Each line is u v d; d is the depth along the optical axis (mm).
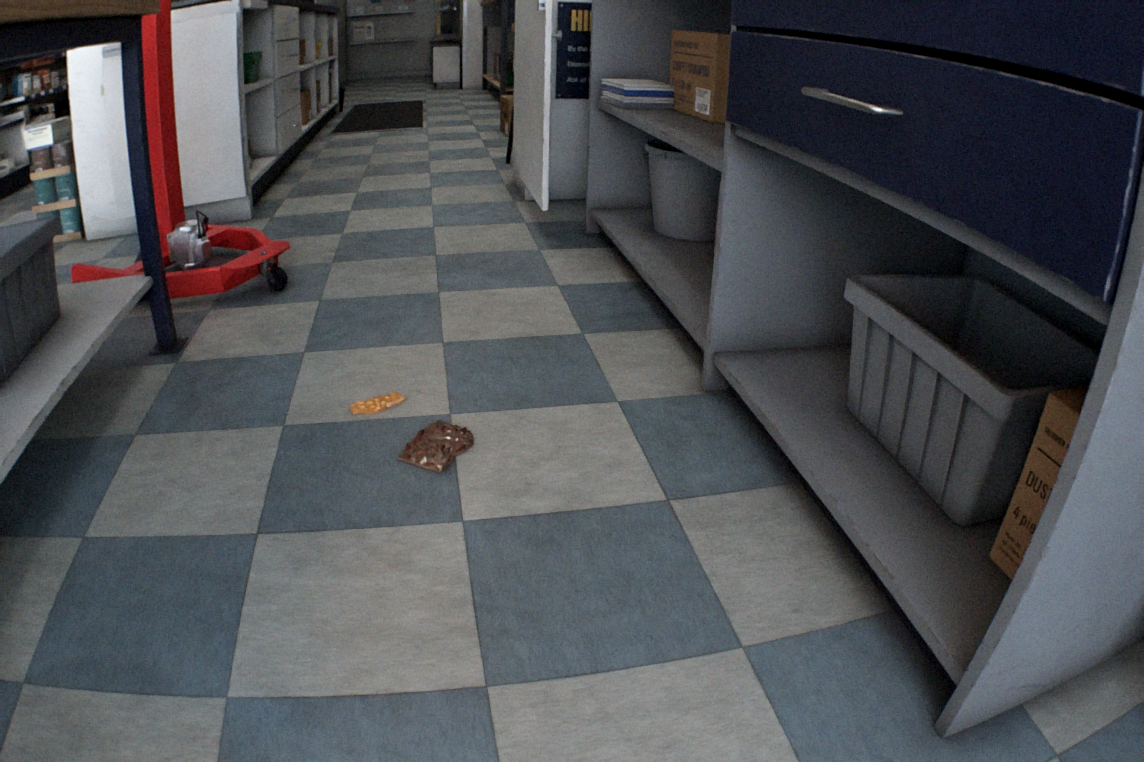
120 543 891
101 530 909
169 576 847
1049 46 452
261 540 936
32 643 688
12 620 713
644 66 2059
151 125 1675
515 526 1000
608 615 852
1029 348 1001
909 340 922
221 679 708
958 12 554
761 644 806
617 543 974
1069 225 472
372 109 5413
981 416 798
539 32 1969
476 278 1880
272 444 1153
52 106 3855
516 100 2714
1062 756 597
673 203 1923
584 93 2491
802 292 1311
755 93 1011
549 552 954
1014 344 1036
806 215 1241
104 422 1179
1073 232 468
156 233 1360
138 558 869
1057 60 448
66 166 2193
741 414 1293
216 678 708
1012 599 566
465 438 1186
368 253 2063
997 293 1074
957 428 842
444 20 8538
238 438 1163
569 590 890
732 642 810
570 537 983
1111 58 390
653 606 866
